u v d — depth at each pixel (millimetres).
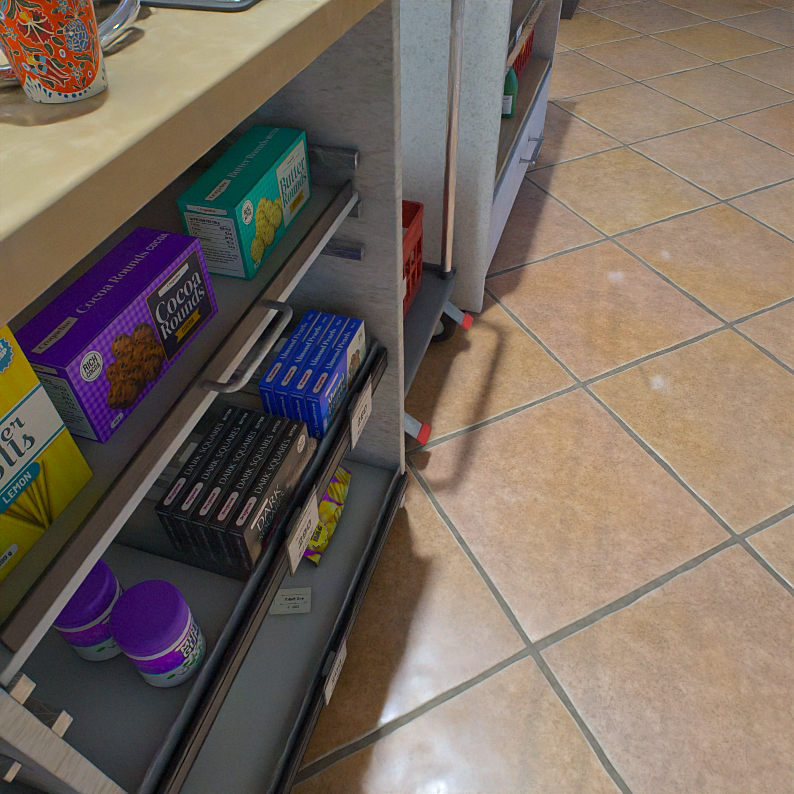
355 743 936
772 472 1269
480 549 1156
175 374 537
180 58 343
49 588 388
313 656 893
